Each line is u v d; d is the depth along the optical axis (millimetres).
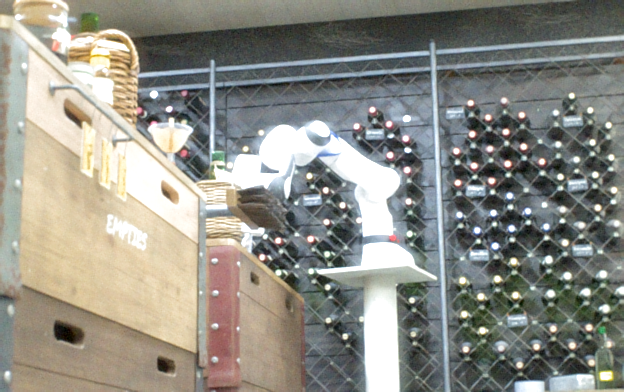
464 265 5064
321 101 5370
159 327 2522
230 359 3413
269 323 3966
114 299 2245
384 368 4121
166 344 2577
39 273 1892
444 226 5089
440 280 4805
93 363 2121
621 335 4876
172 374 2634
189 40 5616
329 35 5492
